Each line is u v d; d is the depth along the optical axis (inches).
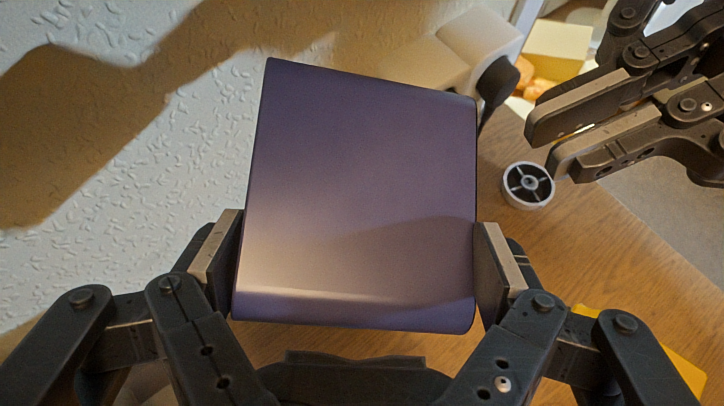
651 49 6.16
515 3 16.86
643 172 58.47
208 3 8.54
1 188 8.60
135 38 8.11
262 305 5.14
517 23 17.48
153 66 8.78
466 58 14.25
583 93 6.21
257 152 5.47
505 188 18.82
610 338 3.94
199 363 3.20
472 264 5.85
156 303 3.99
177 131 10.48
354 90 6.01
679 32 6.15
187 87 9.71
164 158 10.87
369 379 3.45
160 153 10.66
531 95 55.95
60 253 10.98
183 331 3.46
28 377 3.24
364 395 3.32
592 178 6.28
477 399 3.07
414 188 5.90
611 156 5.96
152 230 12.70
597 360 4.12
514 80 14.82
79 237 10.99
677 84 6.93
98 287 4.13
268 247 5.24
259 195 5.36
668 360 3.75
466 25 14.62
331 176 5.64
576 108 6.25
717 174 5.89
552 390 15.85
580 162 6.01
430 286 5.64
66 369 3.38
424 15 13.54
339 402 3.25
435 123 6.21
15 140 8.07
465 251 5.87
